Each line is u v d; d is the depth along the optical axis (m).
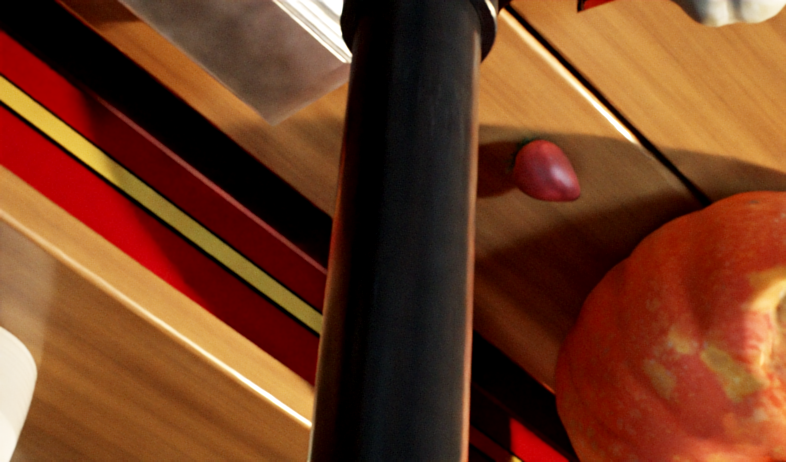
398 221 0.295
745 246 0.586
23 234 0.576
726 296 0.581
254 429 0.659
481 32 0.350
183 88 0.619
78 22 0.667
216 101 0.624
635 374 0.611
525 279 0.693
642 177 0.642
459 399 0.277
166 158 0.676
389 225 0.294
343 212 0.304
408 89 0.318
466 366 0.284
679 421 0.609
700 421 0.604
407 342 0.276
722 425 0.601
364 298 0.284
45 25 0.650
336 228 0.304
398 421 0.265
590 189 0.649
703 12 0.501
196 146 0.695
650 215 0.659
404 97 0.316
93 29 0.618
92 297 0.600
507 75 0.606
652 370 0.604
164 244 0.652
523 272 0.689
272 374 0.650
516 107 0.618
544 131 0.626
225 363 0.631
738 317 0.578
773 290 0.576
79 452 0.679
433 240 0.293
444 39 0.329
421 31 0.329
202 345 0.624
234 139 0.639
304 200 0.742
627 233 0.667
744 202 0.606
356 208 0.301
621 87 0.607
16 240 0.578
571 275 0.689
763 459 0.614
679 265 0.601
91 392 0.646
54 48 0.648
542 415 0.826
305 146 0.640
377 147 0.309
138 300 0.606
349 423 0.267
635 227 0.664
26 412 0.628
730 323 0.580
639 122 0.620
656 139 0.626
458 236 0.299
